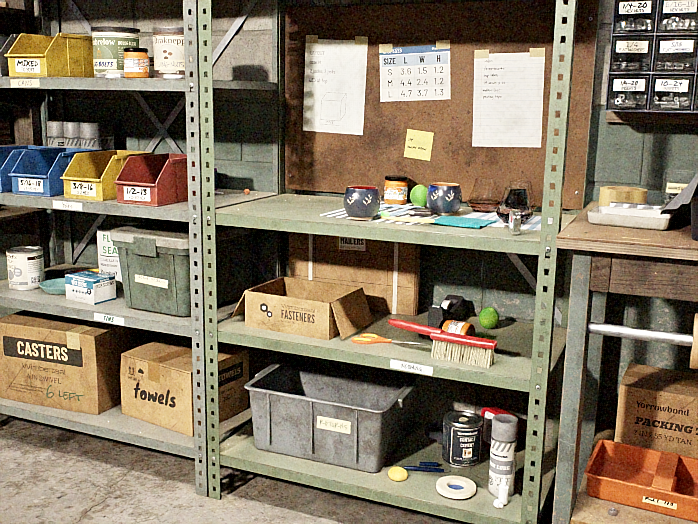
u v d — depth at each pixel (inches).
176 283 85.25
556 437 88.08
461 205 88.07
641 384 75.95
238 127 97.68
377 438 80.08
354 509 84.78
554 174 65.34
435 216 79.27
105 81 82.08
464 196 86.94
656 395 74.41
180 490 88.13
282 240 97.38
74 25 104.86
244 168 98.43
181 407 89.23
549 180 65.59
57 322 97.36
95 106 105.98
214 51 96.65
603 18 78.62
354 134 90.83
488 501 76.17
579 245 60.22
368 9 87.40
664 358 82.31
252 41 94.72
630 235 61.47
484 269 88.57
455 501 76.06
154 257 85.74
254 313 82.94
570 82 64.12
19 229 109.68
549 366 69.25
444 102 85.89
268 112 95.63
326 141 92.41
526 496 71.63
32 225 111.81
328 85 90.97
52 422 94.49
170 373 89.28
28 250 97.99
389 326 84.70
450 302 85.98
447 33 84.37
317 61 90.97
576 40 79.29
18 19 105.93
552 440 88.34
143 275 87.14
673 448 74.63
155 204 82.84
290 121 93.81
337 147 91.98
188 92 78.12
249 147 97.59
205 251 80.83
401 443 88.54
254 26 94.26
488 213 82.16
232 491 88.13
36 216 111.49
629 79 72.32
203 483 86.65
